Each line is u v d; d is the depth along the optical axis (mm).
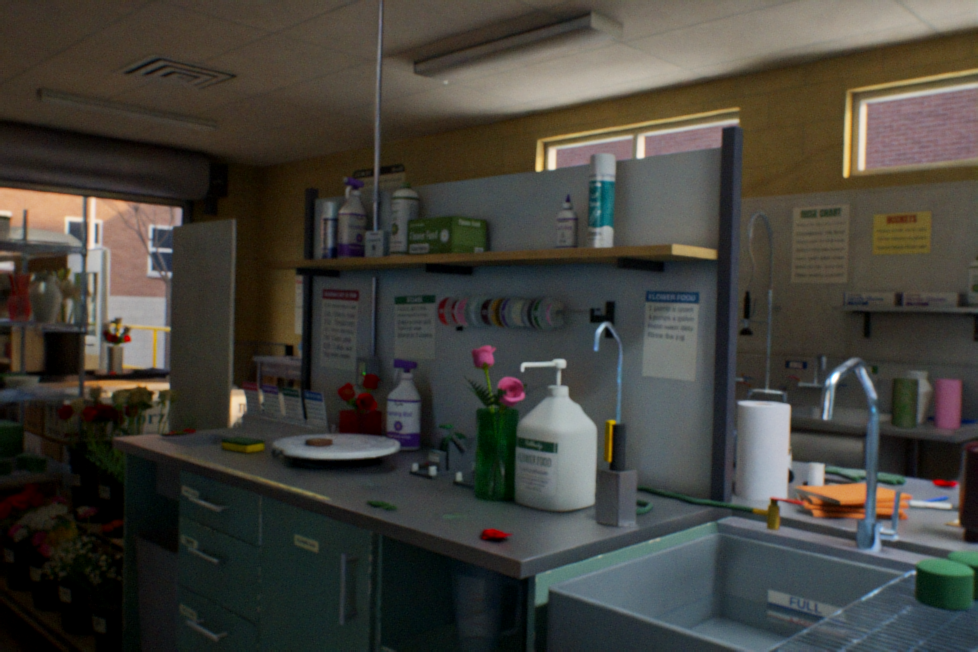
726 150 1962
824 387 1531
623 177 2185
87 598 3095
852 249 4351
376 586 1818
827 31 4028
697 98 4989
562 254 2062
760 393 4586
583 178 2275
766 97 4688
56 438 4501
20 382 4253
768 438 2105
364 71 4922
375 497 1942
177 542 2801
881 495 1969
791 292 4579
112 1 3875
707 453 2011
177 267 4105
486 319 2391
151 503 2777
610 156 2091
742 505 2050
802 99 4544
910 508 2062
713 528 1927
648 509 1851
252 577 2136
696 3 3717
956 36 4018
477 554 1549
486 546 1560
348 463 2327
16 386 4251
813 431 3843
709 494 2007
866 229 4304
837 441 3767
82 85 5396
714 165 2003
